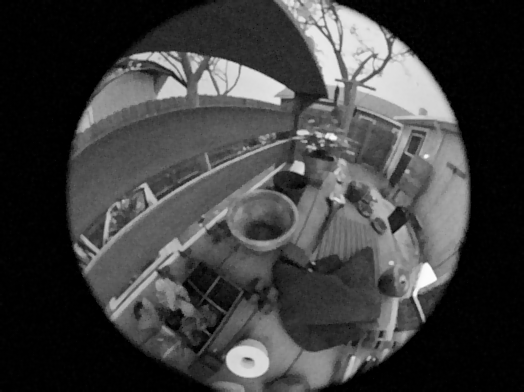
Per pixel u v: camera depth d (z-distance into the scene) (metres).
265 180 0.482
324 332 0.085
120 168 0.068
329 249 0.239
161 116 0.093
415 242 0.843
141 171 0.098
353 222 0.304
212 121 0.170
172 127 0.115
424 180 0.914
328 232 0.279
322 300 0.123
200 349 0.051
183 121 0.125
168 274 0.160
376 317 0.073
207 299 0.119
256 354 0.060
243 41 0.071
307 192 0.428
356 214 0.337
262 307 0.120
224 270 0.198
